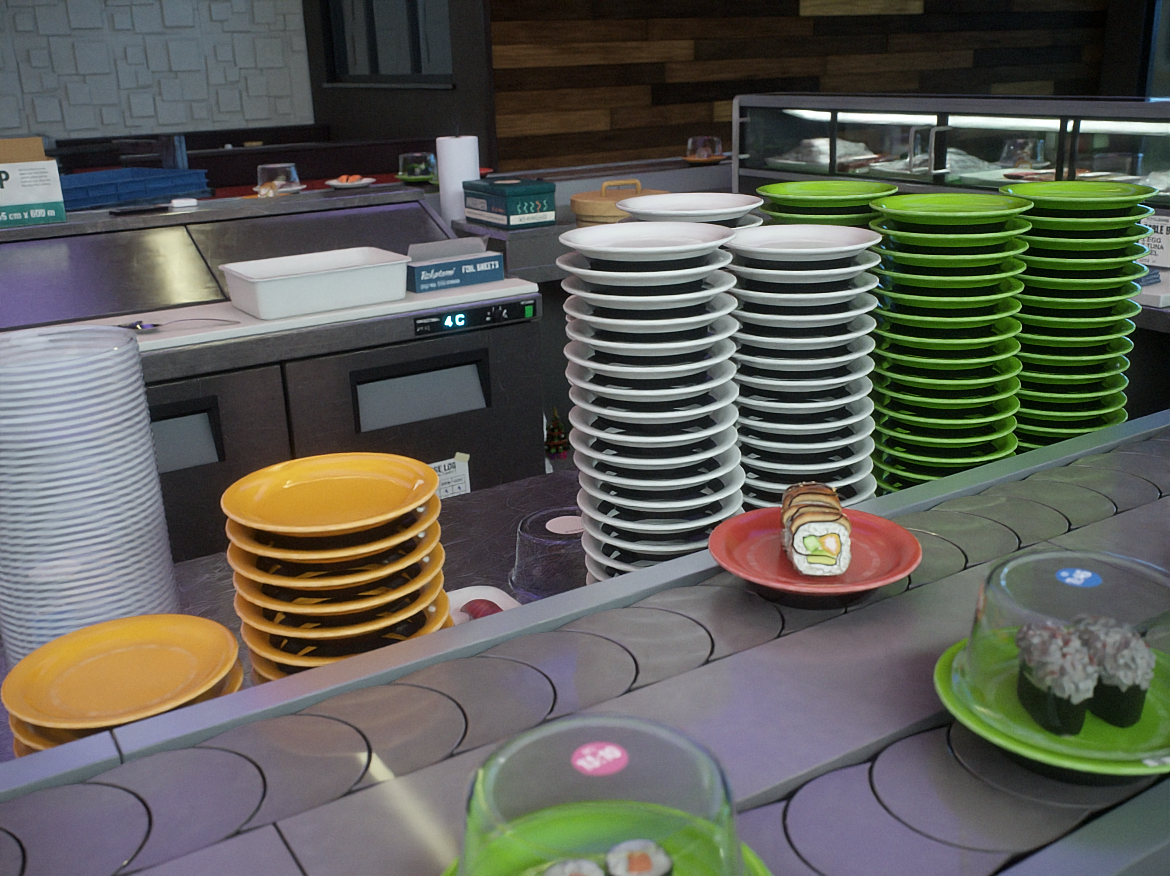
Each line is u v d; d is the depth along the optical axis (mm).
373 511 797
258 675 841
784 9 5983
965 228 1060
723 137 5985
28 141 2682
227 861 559
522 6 5208
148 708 728
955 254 1071
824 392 1056
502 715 682
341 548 763
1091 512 944
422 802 599
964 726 656
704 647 752
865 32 6309
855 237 1086
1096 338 1147
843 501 1072
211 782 628
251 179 5118
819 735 645
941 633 751
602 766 475
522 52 5268
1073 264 1132
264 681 833
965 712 615
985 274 1156
